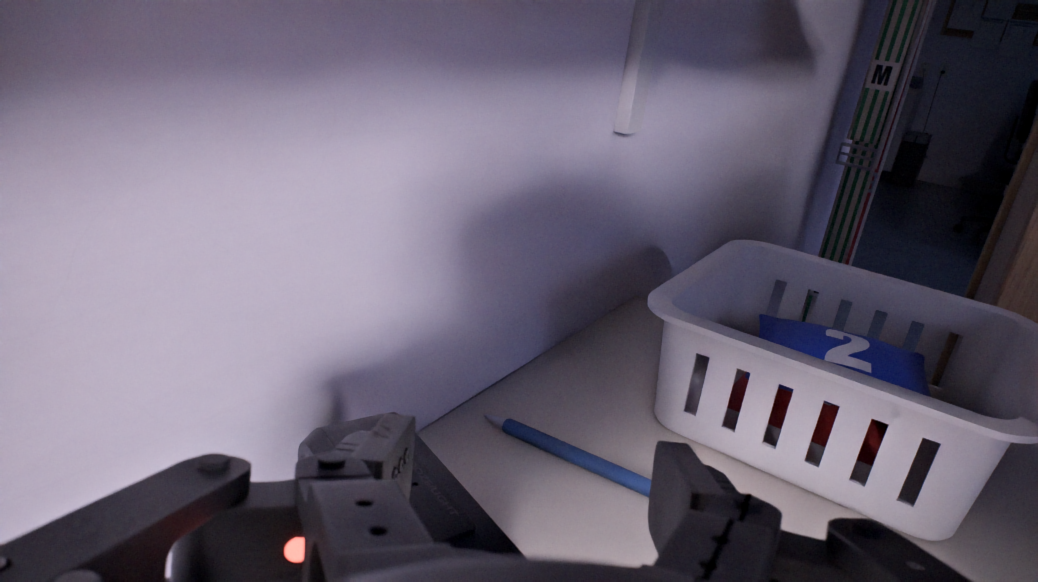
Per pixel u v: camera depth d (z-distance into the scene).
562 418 0.479
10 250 0.220
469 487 0.402
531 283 0.512
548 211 0.499
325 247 0.331
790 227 1.248
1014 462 0.496
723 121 0.756
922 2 1.151
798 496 0.431
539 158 0.466
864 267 3.847
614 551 0.369
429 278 0.407
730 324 0.603
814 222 1.441
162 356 0.277
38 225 0.225
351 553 0.076
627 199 0.608
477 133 0.401
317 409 0.363
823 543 0.123
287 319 0.326
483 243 0.442
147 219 0.254
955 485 0.381
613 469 0.418
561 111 0.470
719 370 0.439
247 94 0.272
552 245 0.520
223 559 0.115
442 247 0.408
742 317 0.607
